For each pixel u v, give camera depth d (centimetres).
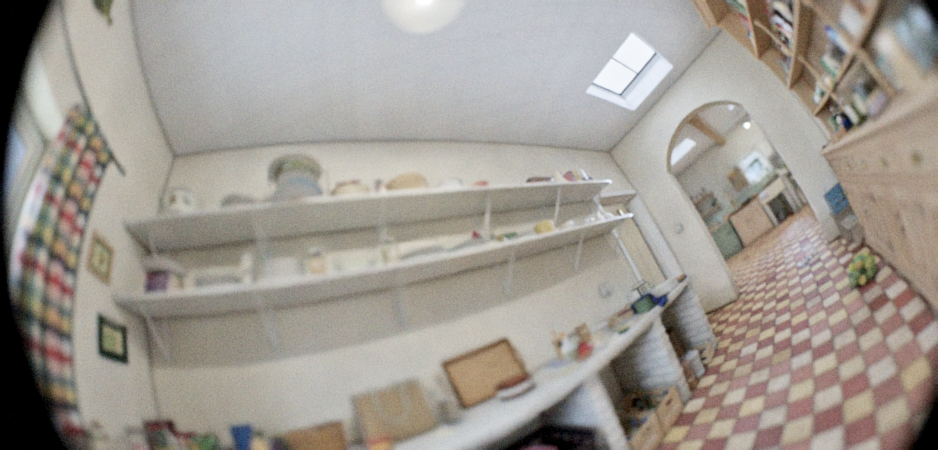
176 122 96.9
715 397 109.8
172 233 82.3
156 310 62.0
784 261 216.1
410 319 145.8
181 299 67.2
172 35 58.3
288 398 90.6
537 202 238.5
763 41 122.6
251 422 72.5
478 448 115.1
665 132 311.8
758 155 455.4
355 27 123.9
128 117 52.6
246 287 85.5
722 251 502.6
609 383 171.8
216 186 124.5
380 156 202.0
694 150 510.2
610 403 161.5
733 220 479.5
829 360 49.8
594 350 141.2
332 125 176.4
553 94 241.3
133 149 61.6
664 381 143.1
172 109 88.8
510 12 152.8
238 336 93.4
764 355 107.6
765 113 194.1
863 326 38.7
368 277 125.1
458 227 197.3
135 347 43.8
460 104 212.7
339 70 143.0
